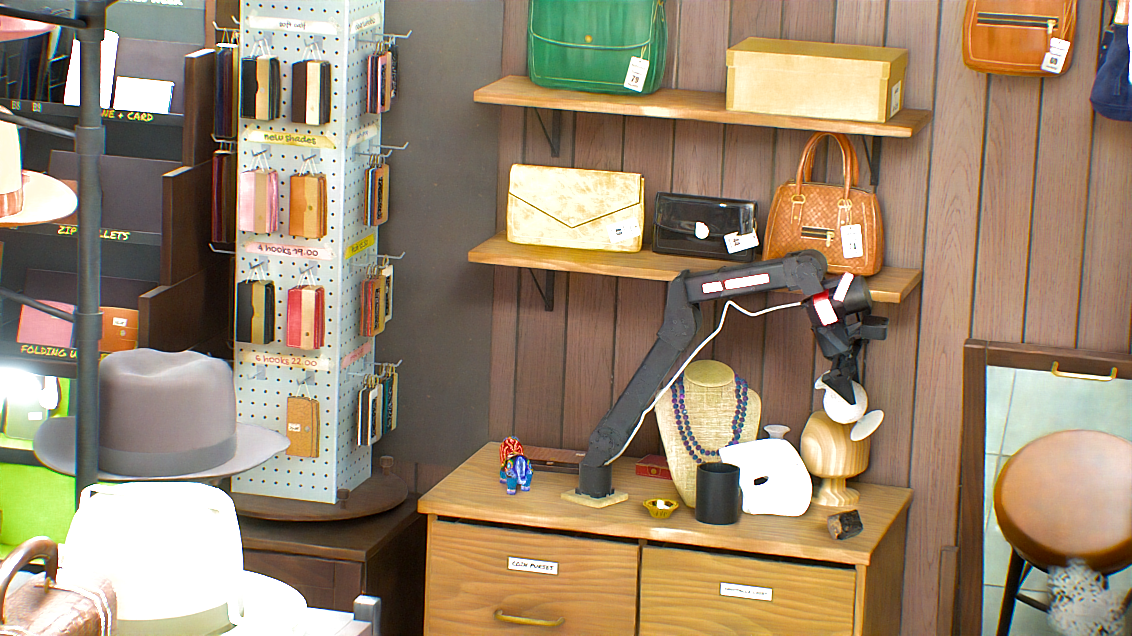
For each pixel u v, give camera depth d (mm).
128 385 3874
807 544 5914
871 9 6157
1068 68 6014
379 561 6283
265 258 6231
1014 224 6166
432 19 6380
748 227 6184
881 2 6150
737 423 6152
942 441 6284
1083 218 6130
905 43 6152
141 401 3873
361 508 6271
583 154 6358
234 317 6396
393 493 6382
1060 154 6117
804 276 5939
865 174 6221
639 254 6252
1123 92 5888
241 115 6130
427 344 6515
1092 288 6151
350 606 6207
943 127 6165
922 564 6342
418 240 6477
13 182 3767
